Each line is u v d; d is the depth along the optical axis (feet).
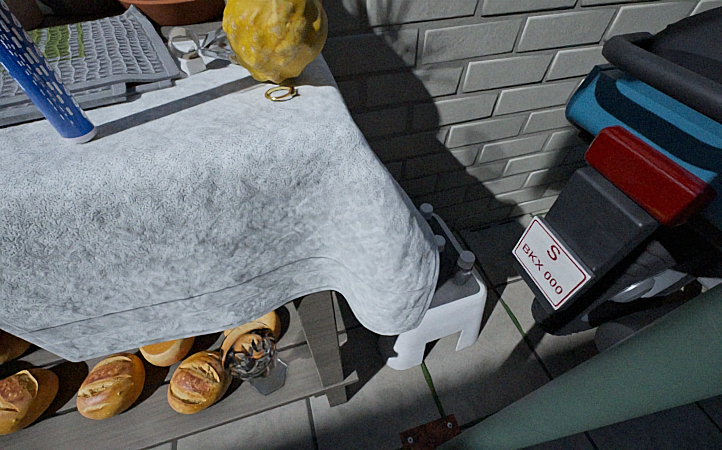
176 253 0.707
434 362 2.742
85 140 0.601
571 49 2.301
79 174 0.546
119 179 0.558
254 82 0.773
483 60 2.160
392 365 2.682
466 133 2.600
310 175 0.664
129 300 0.780
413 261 0.844
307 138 0.622
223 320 0.945
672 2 2.254
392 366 2.690
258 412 1.941
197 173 0.589
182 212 0.634
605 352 0.682
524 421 0.988
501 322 2.982
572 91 2.609
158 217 0.625
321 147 0.631
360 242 0.794
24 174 0.537
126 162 0.562
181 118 0.664
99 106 0.695
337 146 0.638
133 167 0.562
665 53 1.184
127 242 0.647
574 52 2.315
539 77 2.392
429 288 0.956
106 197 0.567
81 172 0.548
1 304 0.676
